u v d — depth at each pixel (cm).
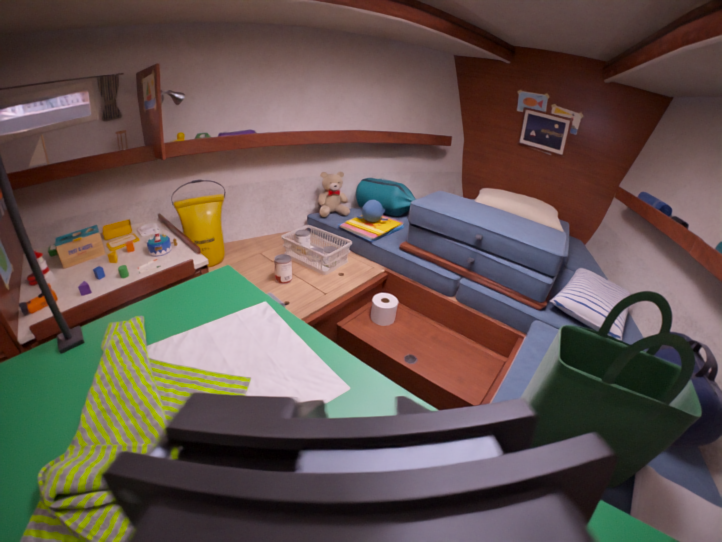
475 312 130.8
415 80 197.5
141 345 51.3
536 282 114.0
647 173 139.2
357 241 162.5
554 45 149.6
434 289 142.2
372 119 191.0
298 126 169.9
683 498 44.9
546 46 156.6
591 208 185.3
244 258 153.1
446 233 134.9
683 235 88.9
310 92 168.0
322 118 176.0
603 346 57.2
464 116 221.9
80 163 100.9
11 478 25.6
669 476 52.1
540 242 115.5
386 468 5.4
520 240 116.3
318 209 192.6
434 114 211.6
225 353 56.2
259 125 158.4
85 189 117.5
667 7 63.3
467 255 131.6
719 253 67.7
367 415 48.3
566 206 197.1
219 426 6.2
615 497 50.4
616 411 45.8
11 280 75.0
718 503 43.6
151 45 115.9
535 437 58.3
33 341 67.5
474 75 203.4
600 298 106.3
